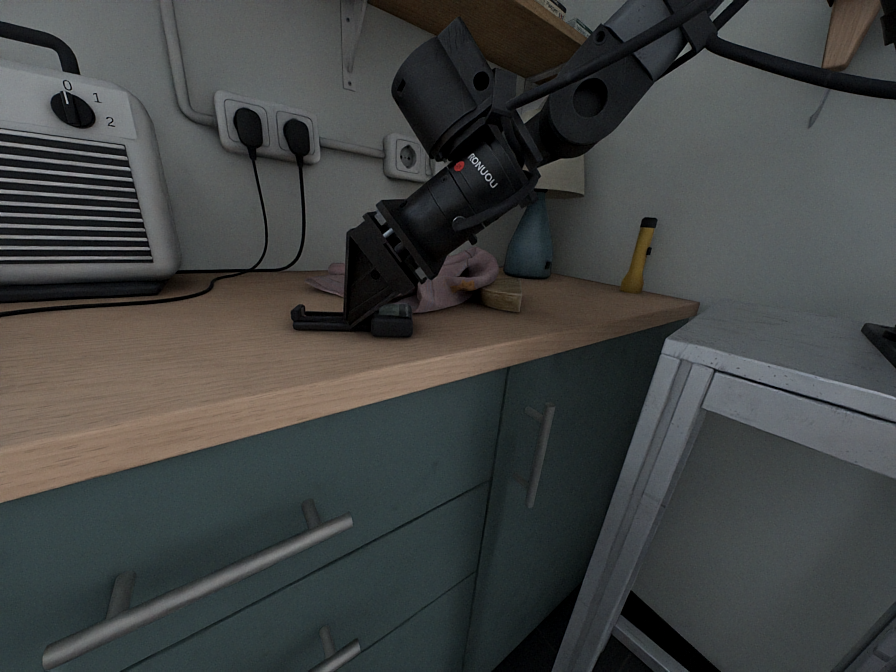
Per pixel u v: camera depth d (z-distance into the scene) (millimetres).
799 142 501
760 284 565
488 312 433
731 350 253
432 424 311
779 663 617
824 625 557
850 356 262
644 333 545
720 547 675
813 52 474
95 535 179
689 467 703
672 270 675
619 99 219
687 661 759
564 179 653
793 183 513
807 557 564
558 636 825
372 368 244
